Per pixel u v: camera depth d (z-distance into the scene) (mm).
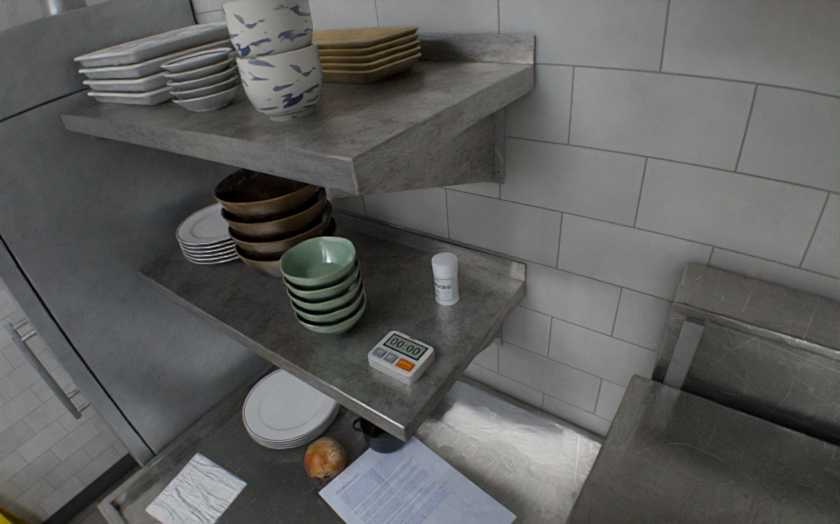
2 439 1542
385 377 608
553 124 580
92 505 1912
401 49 547
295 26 398
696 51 439
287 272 633
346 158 344
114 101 677
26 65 672
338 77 549
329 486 1026
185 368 1117
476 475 1013
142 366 1017
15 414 1571
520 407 914
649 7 443
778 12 374
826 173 419
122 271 923
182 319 1074
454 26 586
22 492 1641
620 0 456
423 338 662
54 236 793
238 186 776
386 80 552
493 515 932
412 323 691
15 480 1609
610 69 502
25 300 779
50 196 769
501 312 698
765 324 454
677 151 505
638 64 481
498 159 652
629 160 546
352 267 669
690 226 542
